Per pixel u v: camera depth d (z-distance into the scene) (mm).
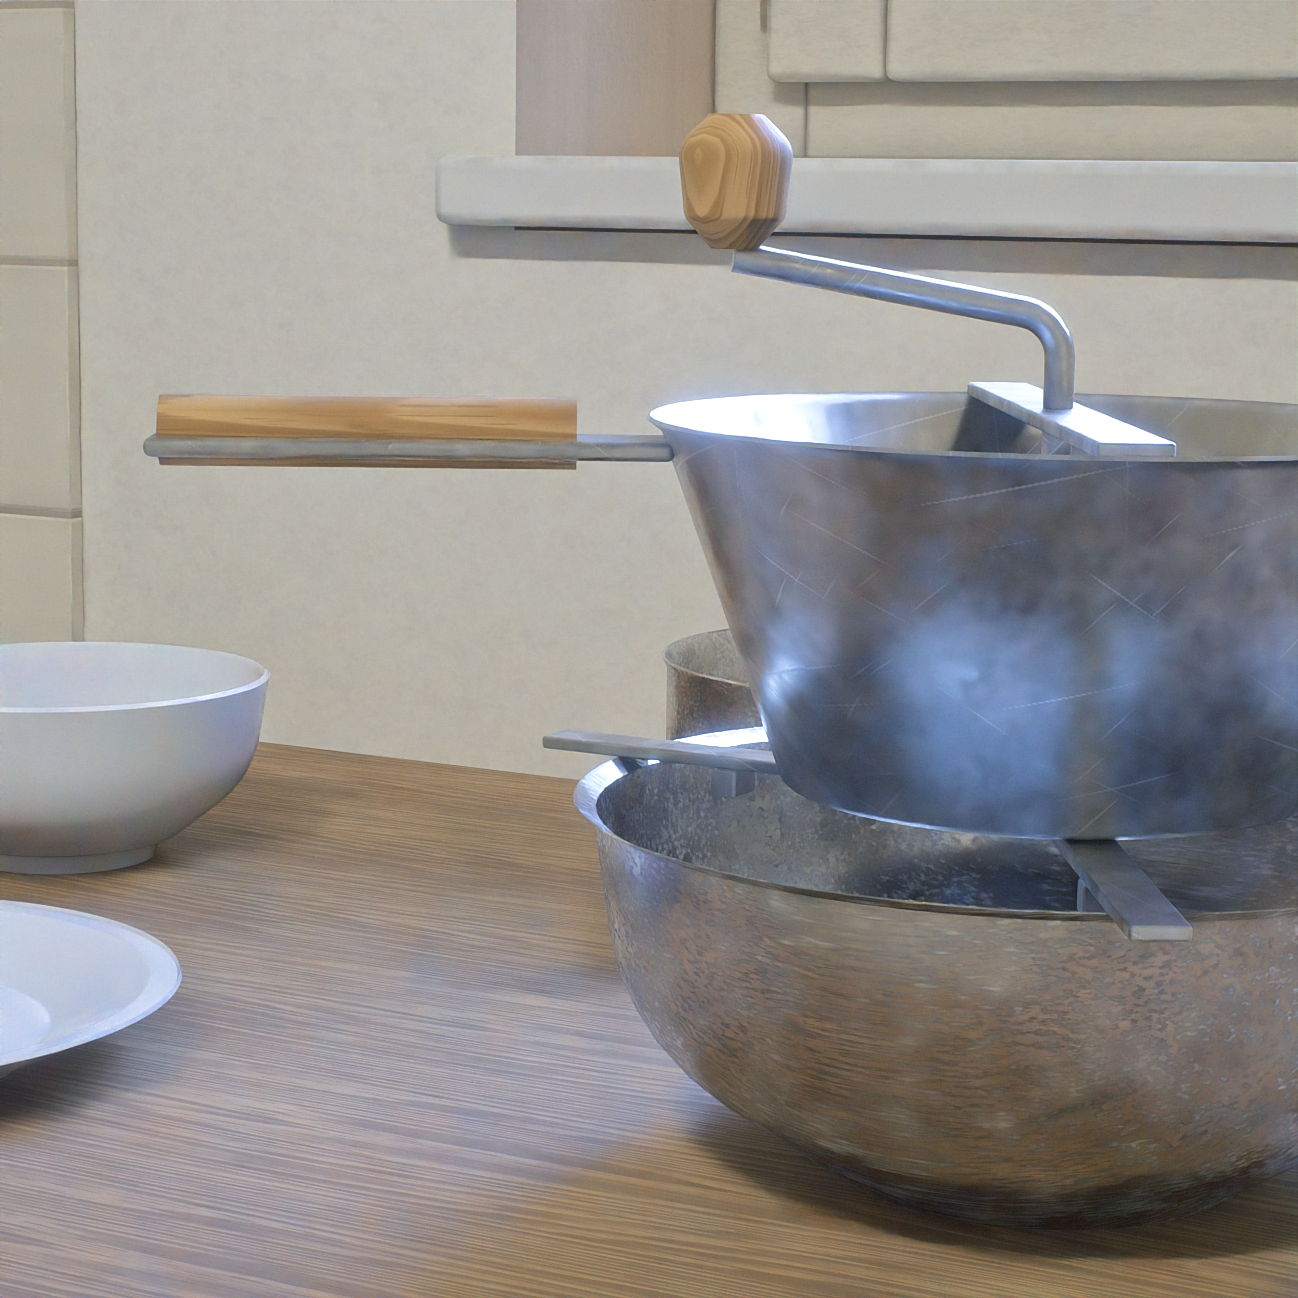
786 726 753
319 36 1334
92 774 1077
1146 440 674
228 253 1373
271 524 1381
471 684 1341
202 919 1055
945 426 868
